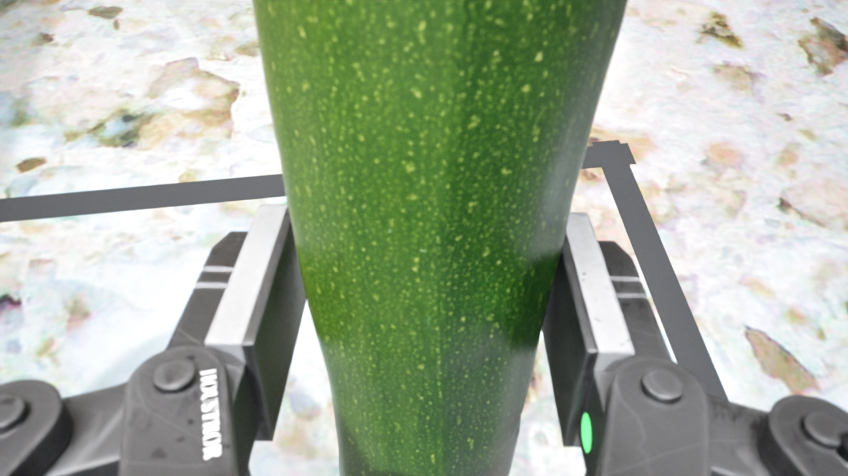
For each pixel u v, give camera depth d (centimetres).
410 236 8.5
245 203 50.0
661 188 51.9
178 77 58.2
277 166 52.3
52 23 62.2
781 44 62.9
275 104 8.5
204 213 49.4
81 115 55.1
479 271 9.1
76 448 7.8
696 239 49.0
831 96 58.7
